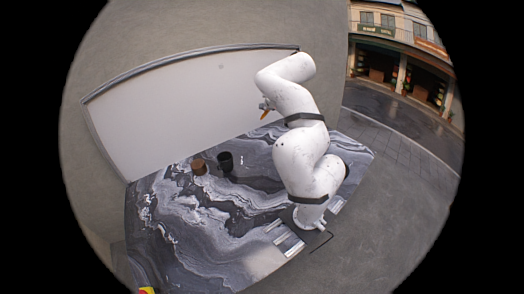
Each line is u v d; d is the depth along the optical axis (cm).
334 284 57.3
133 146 59.9
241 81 88.0
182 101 70.7
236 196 62.4
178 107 70.6
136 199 54.5
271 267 34.5
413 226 68.0
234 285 28.2
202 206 57.1
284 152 26.0
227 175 73.8
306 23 104.4
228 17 69.2
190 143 84.6
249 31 82.4
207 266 33.7
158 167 75.5
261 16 80.4
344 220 109.6
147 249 32.9
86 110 30.6
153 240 37.8
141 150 64.2
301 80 35.1
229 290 26.2
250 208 56.9
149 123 62.7
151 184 65.6
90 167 44.4
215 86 79.1
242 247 41.7
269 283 68.8
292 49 99.4
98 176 50.7
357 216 109.2
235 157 86.0
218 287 26.7
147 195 58.4
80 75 23.6
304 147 25.1
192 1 50.5
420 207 81.3
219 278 30.1
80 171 36.5
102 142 44.1
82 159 37.9
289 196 29.7
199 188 66.1
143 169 68.5
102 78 38.0
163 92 61.5
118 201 66.8
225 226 49.3
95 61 29.4
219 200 60.4
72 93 22.0
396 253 55.4
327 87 169.6
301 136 26.6
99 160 50.2
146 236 38.2
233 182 69.7
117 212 66.9
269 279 72.1
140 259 27.1
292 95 28.9
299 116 28.1
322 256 83.8
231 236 45.6
